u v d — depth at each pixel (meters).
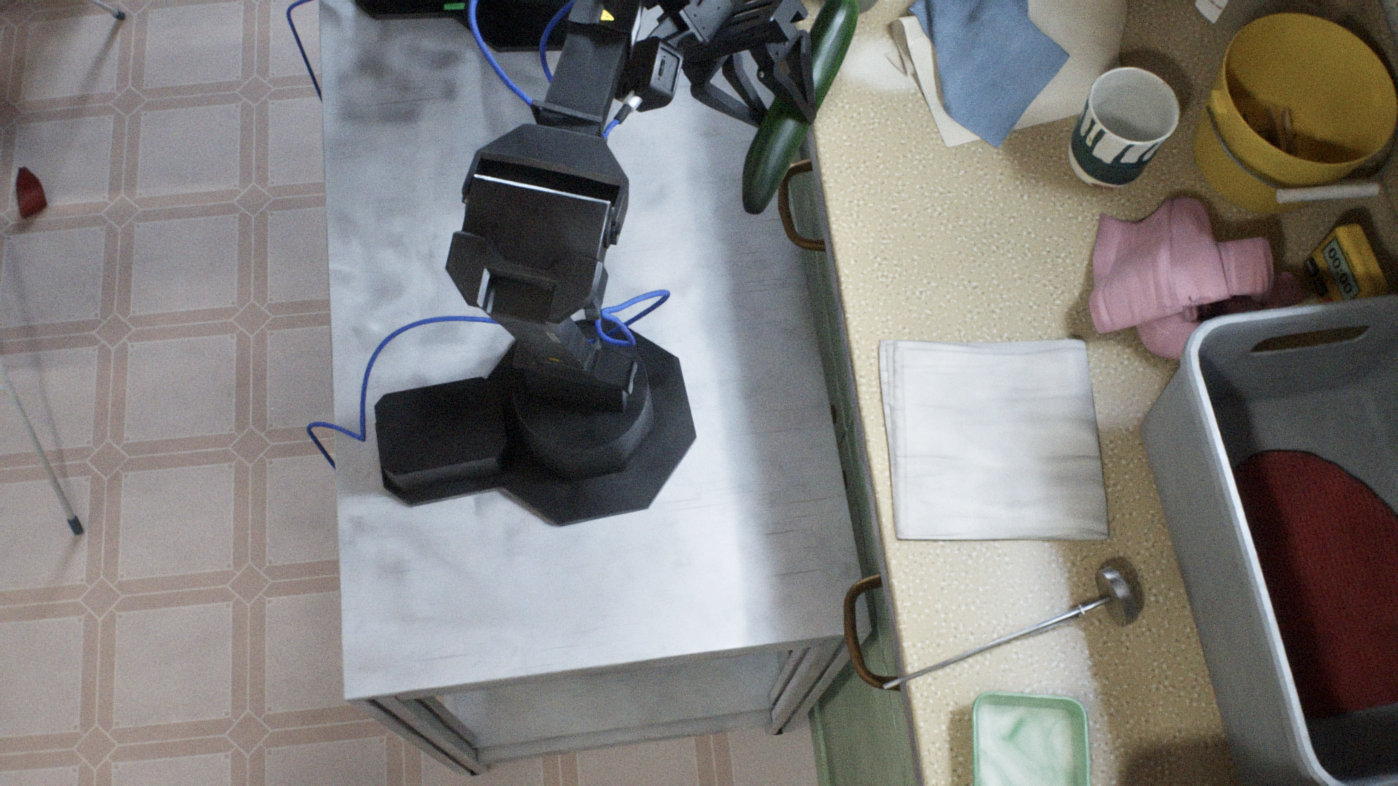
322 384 2.030
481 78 1.365
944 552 1.047
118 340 2.048
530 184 0.835
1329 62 1.147
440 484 1.192
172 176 2.159
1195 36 1.240
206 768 1.815
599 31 0.886
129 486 1.962
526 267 0.792
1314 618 1.021
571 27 0.886
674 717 1.709
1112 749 0.994
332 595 1.909
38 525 1.936
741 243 1.302
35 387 2.016
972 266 1.143
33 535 1.930
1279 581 1.032
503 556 1.178
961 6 1.228
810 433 1.230
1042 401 1.087
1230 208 1.171
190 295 2.080
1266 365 1.028
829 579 1.178
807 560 1.184
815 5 1.241
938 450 1.073
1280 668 0.859
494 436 1.163
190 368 2.034
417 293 1.272
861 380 1.100
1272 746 0.901
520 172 0.826
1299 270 1.150
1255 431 1.089
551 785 1.819
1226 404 1.089
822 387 1.247
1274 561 1.038
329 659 1.875
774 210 1.317
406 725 1.337
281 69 2.241
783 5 0.962
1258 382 1.057
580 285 0.790
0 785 1.796
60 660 1.863
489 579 1.170
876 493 1.065
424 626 1.153
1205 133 1.150
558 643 1.151
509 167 0.824
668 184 1.325
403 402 1.172
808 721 1.861
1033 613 1.031
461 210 1.307
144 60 2.242
